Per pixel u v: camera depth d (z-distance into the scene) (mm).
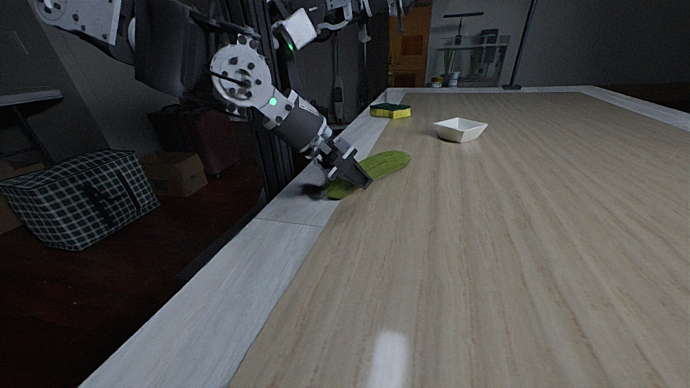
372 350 196
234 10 492
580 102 832
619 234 296
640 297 227
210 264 283
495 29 1467
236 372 187
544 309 220
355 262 275
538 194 375
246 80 253
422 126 684
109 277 1353
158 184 2040
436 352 193
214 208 1886
